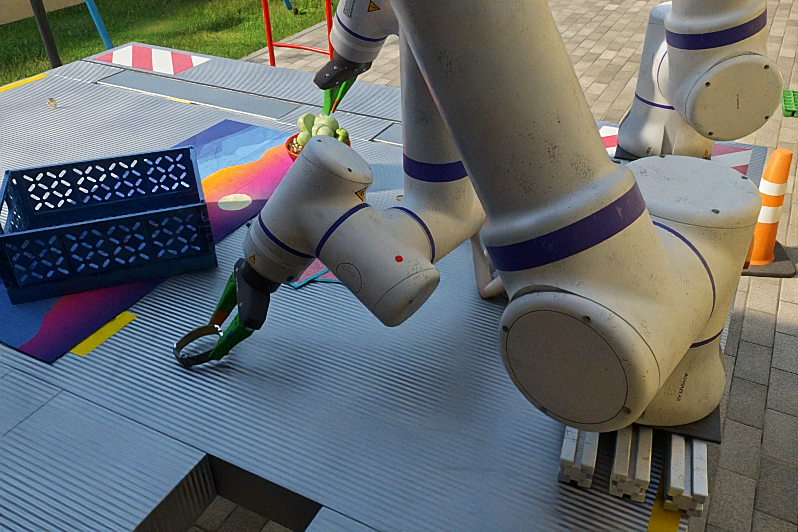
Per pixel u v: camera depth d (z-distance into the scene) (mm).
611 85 4429
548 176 619
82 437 917
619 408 635
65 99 1947
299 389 982
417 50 638
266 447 896
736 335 2386
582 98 636
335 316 1119
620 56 4904
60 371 1023
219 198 1450
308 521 859
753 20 1150
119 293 1176
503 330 687
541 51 606
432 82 642
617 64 4763
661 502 819
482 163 640
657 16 1363
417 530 792
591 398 652
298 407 953
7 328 1104
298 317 1119
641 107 1458
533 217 627
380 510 814
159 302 1158
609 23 5597
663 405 835
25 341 1076
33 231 1100
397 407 950
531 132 611
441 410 944
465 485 842
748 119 1226
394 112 1841
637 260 631
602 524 796
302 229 898
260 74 2108
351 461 875
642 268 633
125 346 1067
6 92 1995
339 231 874
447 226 942
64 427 932
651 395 627
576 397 663
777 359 2284
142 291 1180
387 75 4665
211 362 1033
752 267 2683
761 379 2208
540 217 622
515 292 665
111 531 799
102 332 1095
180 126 1781
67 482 858
